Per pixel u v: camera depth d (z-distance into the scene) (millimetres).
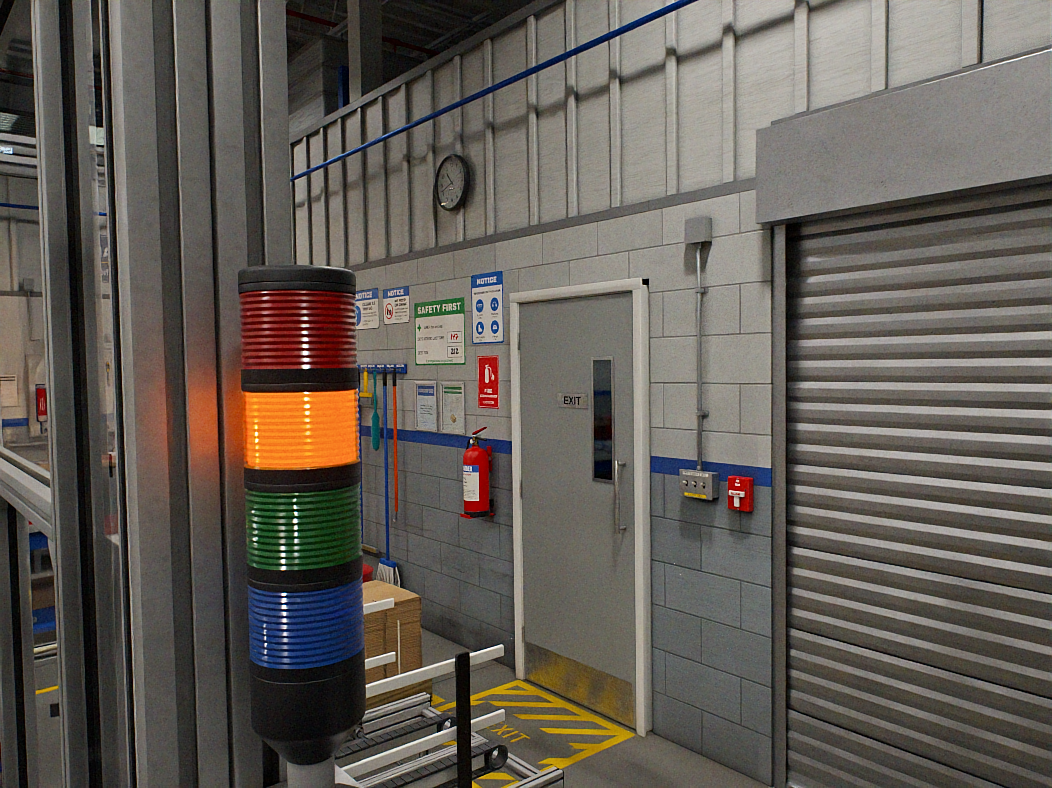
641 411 3603
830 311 3021
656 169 3594
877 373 2890
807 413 3101
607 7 3786
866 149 2714
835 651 3020
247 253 460
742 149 3243
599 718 3865
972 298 2633
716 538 3382
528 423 4242
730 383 3296
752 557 3247
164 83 440
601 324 3795
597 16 3839
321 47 6822
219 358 454
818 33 2970
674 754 3501
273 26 466
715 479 3341
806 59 2988
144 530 428
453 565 4921
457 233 4758
